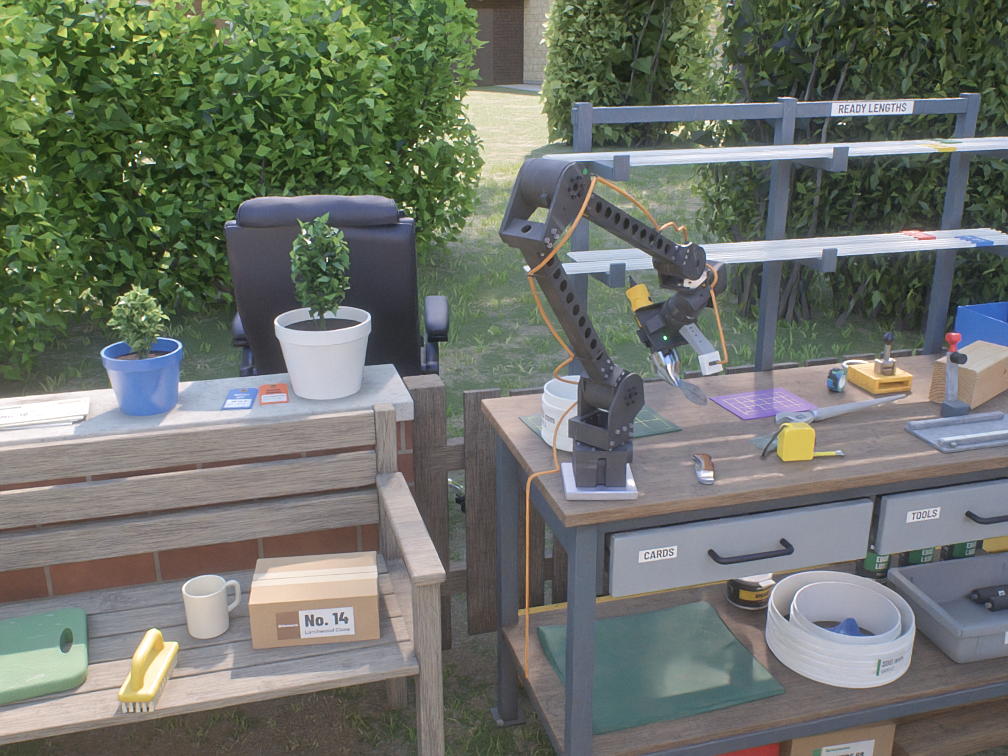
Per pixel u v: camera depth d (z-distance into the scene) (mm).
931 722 2259
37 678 1752
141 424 2131
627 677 2049
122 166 4937
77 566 2207
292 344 2217
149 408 2173
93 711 1709
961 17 4785
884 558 2324
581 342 1555
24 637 1870
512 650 2159
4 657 1811
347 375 2264
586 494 1642
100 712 1707
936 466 1775
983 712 2291
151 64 4830
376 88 5277
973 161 4718
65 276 4684
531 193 1425
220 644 1901
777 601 2226
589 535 1659
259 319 2589
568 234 1392
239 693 1754
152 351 2264
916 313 5151
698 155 1913
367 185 5745
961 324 2305
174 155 5049
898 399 2003
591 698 1772
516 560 2192
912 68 4685
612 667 2081
